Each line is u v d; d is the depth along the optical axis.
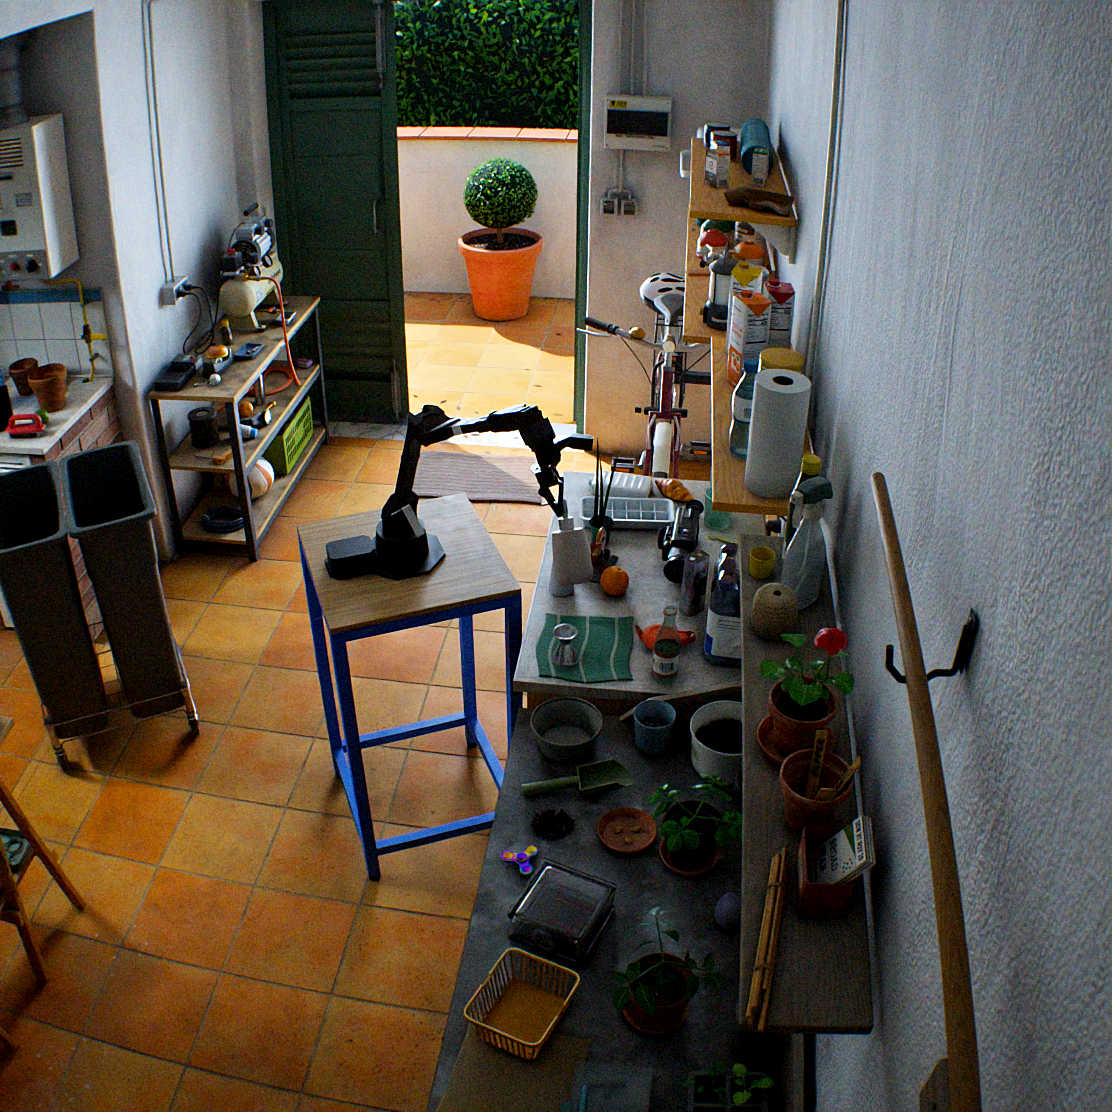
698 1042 1.643
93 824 3.100
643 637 2.459
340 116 4.595
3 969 2.585
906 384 1.391
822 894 1.240
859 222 1.817
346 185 4.773
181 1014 2.543
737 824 1.878
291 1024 2.551
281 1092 2.369
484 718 3.583
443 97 7.035
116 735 3.448
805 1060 1.570
